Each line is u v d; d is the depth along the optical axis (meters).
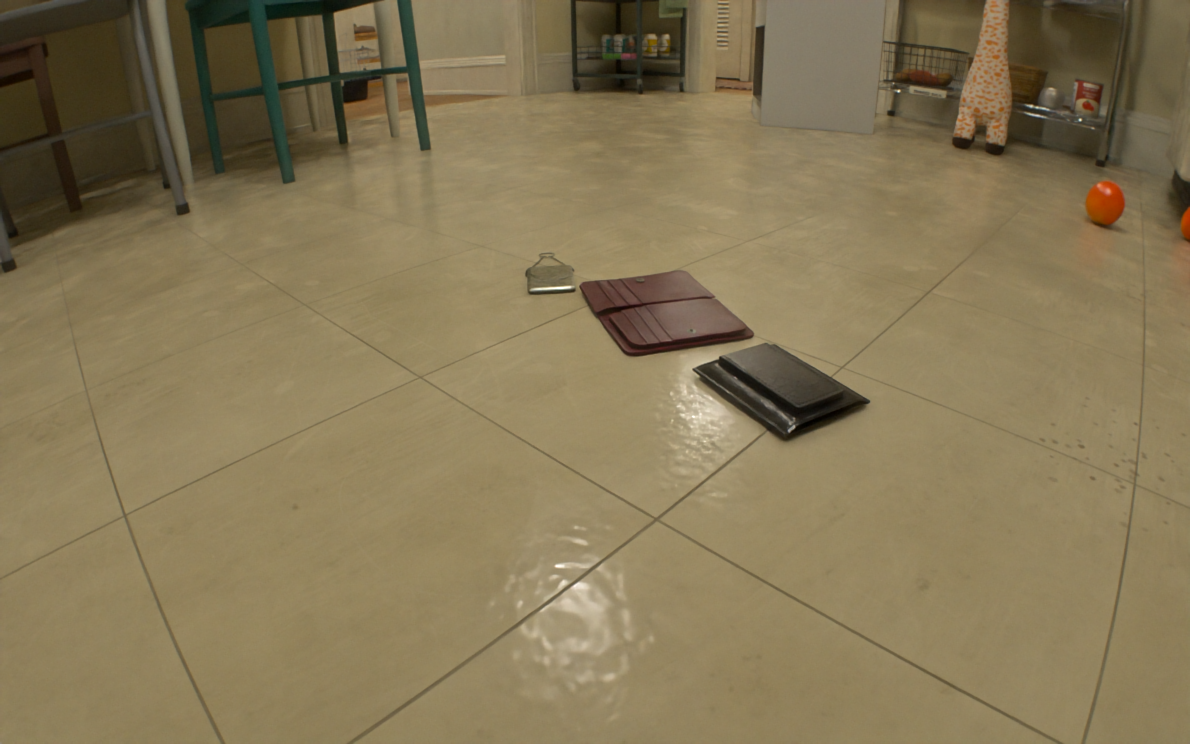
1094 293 0.627
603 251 0.715
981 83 1.484
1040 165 1.489
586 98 2.631
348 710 0.232
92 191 1.528
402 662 0.254
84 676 0.230
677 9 2.682
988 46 1.429
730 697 0.238
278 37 1.986
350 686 0.242
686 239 0.752
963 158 1.450
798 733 0.221
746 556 0.306
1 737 0.194
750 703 0.235
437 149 1.454
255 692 0.235
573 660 0.256
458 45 3.130
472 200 0.956
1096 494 0.329
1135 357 0.487
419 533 0.324
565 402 0.434
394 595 0.287
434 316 0.566
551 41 2.886
